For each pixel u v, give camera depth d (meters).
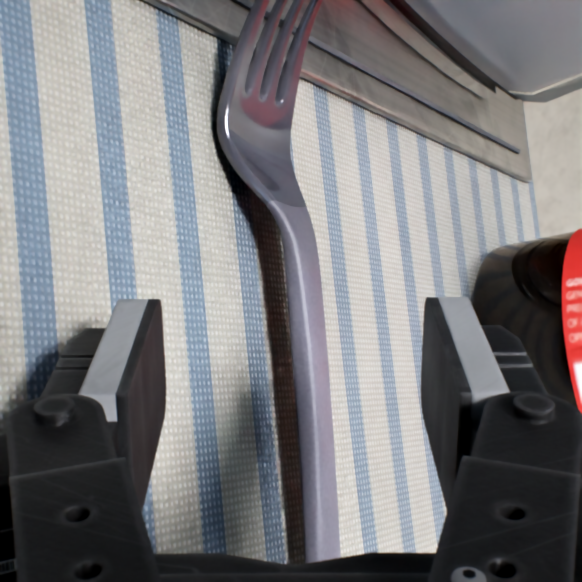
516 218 0.402
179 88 0.219
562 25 0.330
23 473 0.116
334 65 0.279
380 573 0.101
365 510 0.260
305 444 0.221
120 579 0.090
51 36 0.188
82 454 0.120
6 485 0.123
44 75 0.184
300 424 0.222
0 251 0.168
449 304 0.163
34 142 0.179
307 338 0.222
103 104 0.197
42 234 0.177
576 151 0.496
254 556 0.216
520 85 0.368
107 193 0.194
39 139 0.180
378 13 0.303
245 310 0.227
